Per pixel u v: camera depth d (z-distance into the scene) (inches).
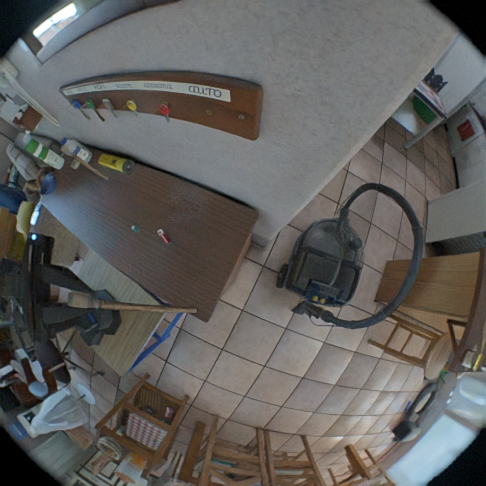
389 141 55.84
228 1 2.03
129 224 19.93
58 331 14.34
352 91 3.95
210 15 2.65
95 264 26.31
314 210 52.18
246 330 48.31
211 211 19.97
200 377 46.41
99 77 5.86
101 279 26.00
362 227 51.46
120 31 2.93
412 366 44.23
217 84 5.44
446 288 23.02
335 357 46.64
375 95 3.57
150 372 46.41
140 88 6.44
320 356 46.85
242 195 18.70
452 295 20.60
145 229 19.83
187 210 20.02
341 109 4.89
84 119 12.84
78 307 6.66
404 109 48.63
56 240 36.79
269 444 35.53
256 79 5.20
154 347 37.89
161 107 7.32
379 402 42.76
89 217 20.16
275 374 46.40
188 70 5.50
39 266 5.47
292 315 48.74
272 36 3.15
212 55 4.49
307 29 2.51
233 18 2.71
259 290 49.64
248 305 49.18
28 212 29.34
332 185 53.15
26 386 30.59
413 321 46.99
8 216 43.31
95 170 17.59
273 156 9.94
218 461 25.64
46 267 5.46
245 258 50.80
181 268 19.26
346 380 45.28
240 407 44.82
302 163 9.30
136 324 25.11
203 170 16.55
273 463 26.65
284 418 43.82
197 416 44.16
